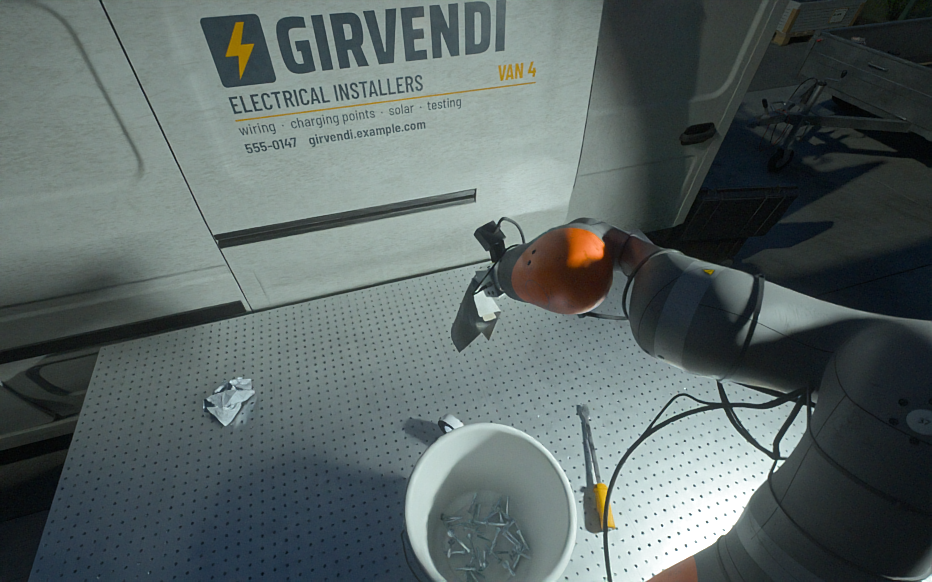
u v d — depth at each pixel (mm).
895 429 330
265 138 1181
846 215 3163
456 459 885
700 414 1153
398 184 1370
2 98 973
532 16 1191
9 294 1241
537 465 831
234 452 1085
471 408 1167
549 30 1227
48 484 1858
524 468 875
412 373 1244
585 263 582
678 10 1458
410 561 921
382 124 1250
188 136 1117
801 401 461
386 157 1311
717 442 1100
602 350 1298
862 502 355
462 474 941
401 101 1226
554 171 1519
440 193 1440
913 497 330
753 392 1199
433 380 1228
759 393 1196
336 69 1129
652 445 1095
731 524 969
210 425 1135
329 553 931
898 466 331
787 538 419
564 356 1283
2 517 1768
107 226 1192
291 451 1086
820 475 381
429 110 1265
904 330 367
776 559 426
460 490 989
